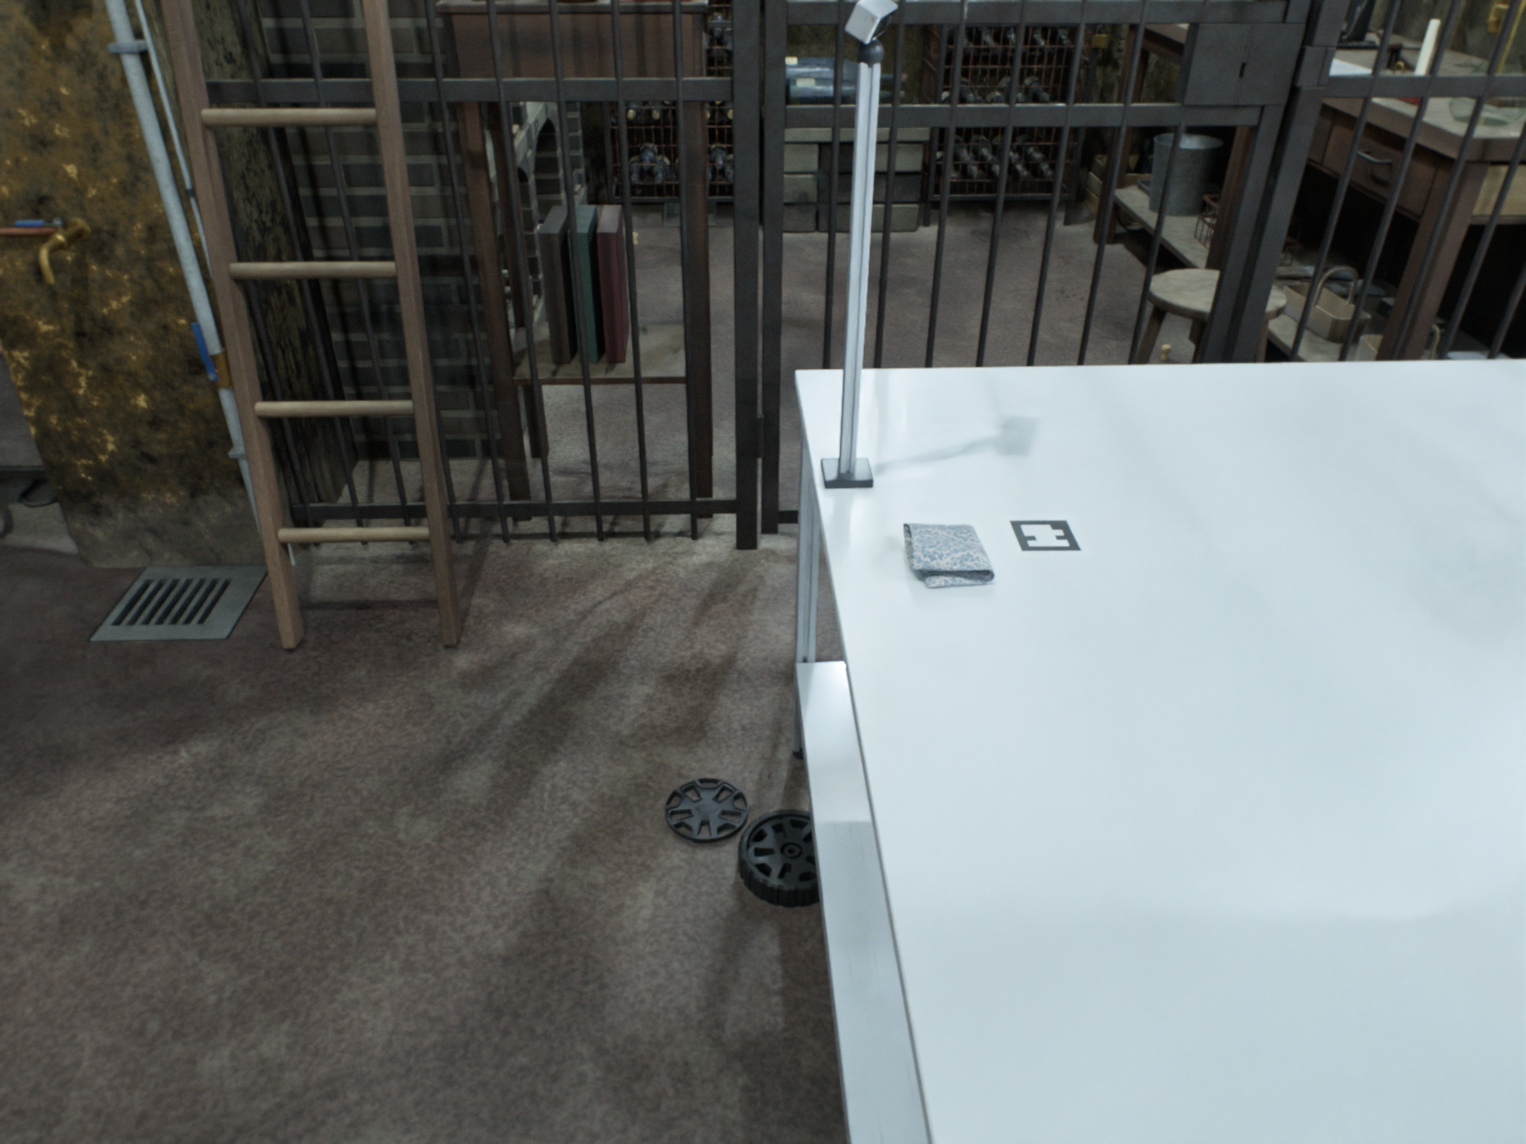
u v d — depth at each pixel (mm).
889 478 1361
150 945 1679
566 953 1668
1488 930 795
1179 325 3851
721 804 1918
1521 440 1450
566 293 2535
